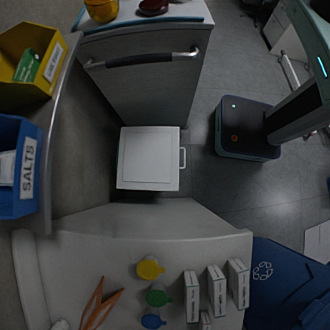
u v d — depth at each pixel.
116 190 1.052
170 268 0.271
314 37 0.248
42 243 0.289
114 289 0.265
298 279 0.423
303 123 0.578
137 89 0.624
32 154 0.171
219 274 0.227
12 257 0.219
